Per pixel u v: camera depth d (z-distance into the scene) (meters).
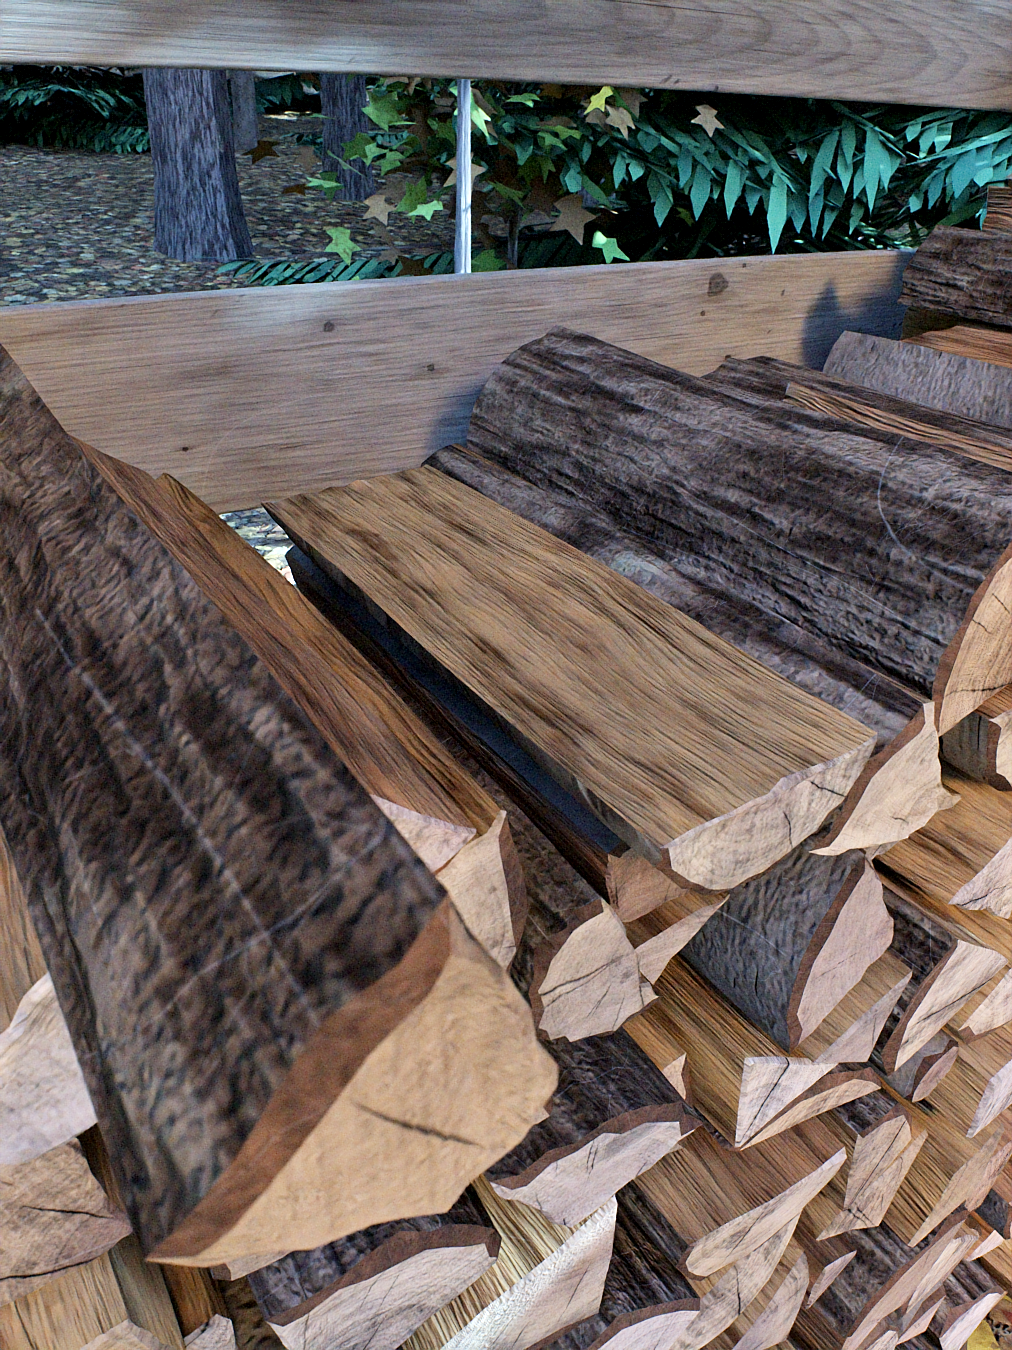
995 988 0.501
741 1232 0.448
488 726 0.422
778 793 0.311
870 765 0.345
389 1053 0.112
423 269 4.112
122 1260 0.279
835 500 0.414
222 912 0.127
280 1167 0.112
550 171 4.599
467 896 0.280
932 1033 0.486
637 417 0.515
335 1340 0.316
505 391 0.596
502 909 0.290
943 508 0.387
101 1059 0.131
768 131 3.930
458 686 0.389
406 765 0.294
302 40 0.556
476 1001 0.119
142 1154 0.118
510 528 0.482
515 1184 0.332
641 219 4.641
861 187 3.425
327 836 0.123
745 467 0.454
